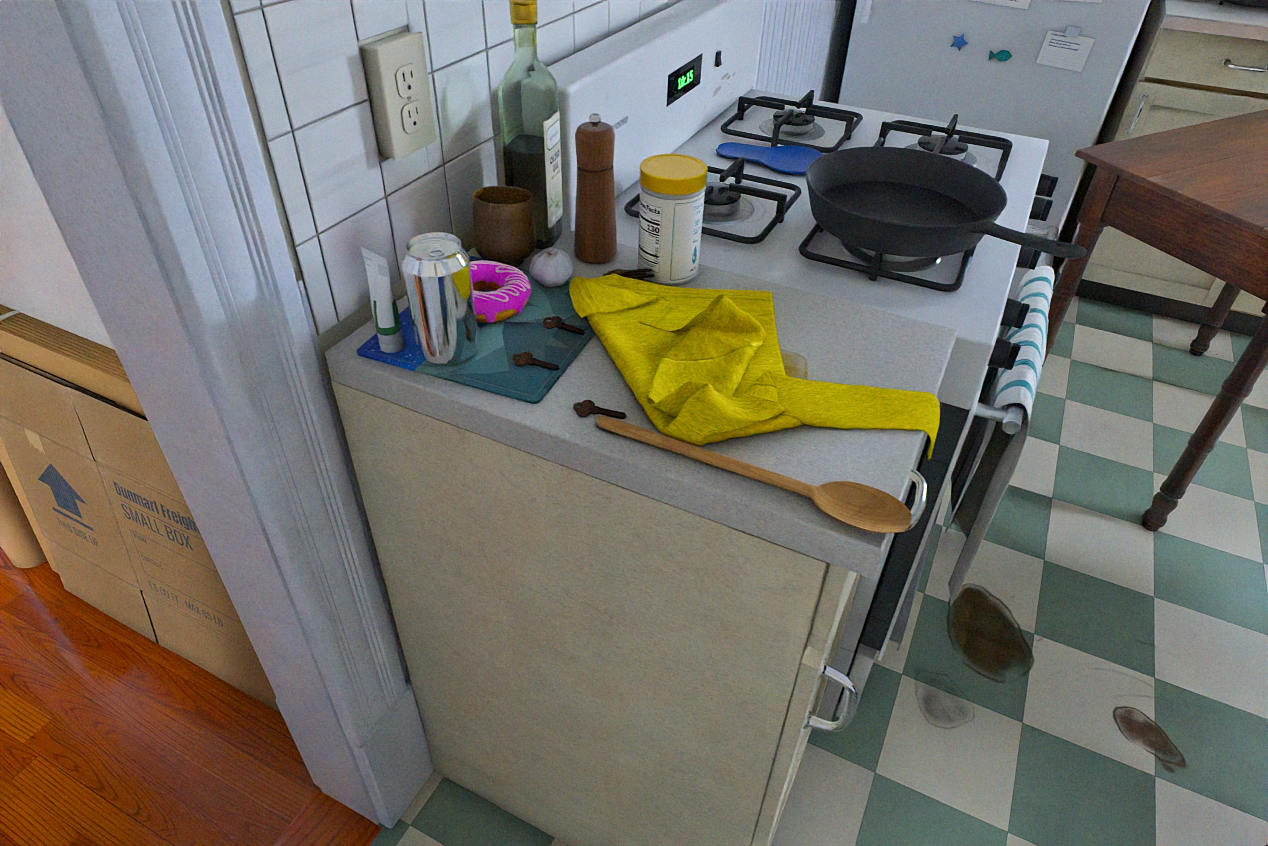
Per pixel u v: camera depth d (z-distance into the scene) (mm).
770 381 810
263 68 720
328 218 844
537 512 852
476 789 1397
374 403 874
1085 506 1998
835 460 747
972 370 973
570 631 958
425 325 804
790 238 1141
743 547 737
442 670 1184
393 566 1068
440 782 1427
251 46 703
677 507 749
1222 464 2131
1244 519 1975
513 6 885
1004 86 2325
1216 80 2227
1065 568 1841
